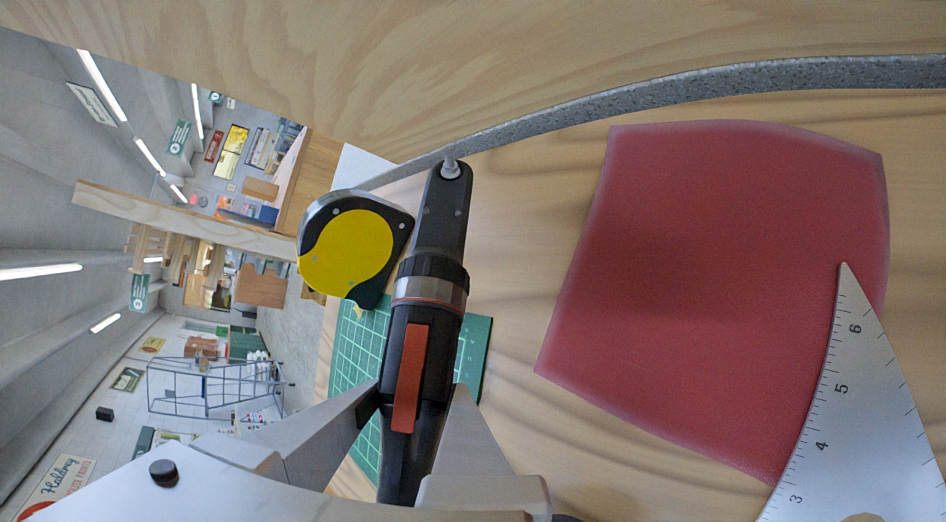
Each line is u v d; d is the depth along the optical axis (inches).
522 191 8.86
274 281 187.53
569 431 6.25
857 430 1.97
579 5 4.85
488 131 10.79
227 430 97.72
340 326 16.17
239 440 2.16
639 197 6.25
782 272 3.88
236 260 124.66
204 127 263.78
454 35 6.37
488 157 10.29
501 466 2.50
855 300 2.60
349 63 7.66
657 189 5.97
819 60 3.19
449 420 3.60
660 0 4.08
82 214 63.65
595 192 7.08
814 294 3.35
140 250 41.26
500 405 7.77
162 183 169.40
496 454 2.73
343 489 13.30
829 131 3.22
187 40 5.51
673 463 4.50
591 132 7.52
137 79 76.21
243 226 45.51
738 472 3.55
